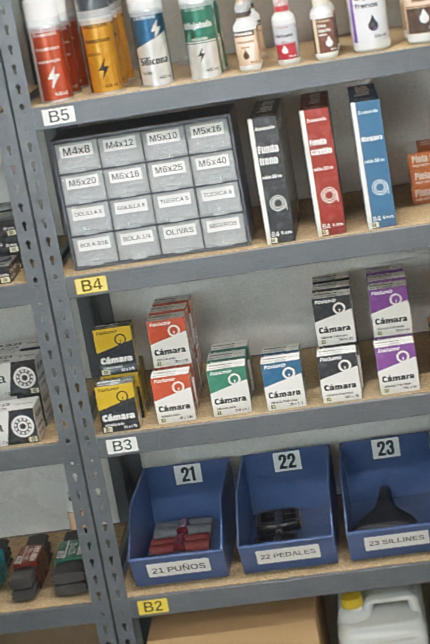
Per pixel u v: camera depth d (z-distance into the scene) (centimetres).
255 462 369.9
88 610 342.3
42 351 327.5
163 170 320.3
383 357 325.8
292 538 352.0
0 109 321.4
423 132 356.9
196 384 340.9
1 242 337.3
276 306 369.8
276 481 370.7
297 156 360.3
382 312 330.9
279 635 343.4
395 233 316.2
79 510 336.2
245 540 351.3
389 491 361.9
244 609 352.6
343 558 342.7
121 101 313.2
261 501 372.3
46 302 324.7
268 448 379.0
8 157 317.4
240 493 354.4
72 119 314.8
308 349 367.8
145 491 369.7
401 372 326.4
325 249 318.1
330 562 341.3
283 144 323.6
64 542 360.7
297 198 341.7
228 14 353.2
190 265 320.9
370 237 316.8
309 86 309.9
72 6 331.3
